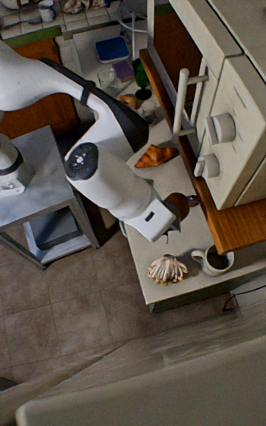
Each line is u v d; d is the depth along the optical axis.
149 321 1.650
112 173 0.467
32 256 1.553
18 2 1.311
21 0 1.299
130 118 0.521
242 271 0.865
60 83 0.518
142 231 0.529
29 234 1.719
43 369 1.569
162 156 0.982
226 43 0.357
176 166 1.010
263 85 0.327
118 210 0.525
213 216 0.542
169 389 0.120
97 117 1.105
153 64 0.698
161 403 0.118
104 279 1.752
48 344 1.621
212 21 0.375
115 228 1.870
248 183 0.451
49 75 0.510
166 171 1.004
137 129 0.527
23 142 1.265
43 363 1.582
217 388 0.119
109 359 0.302
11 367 1.577
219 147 0.446
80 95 0.527
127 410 0.117
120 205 0.510
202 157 0.474
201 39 0.393
